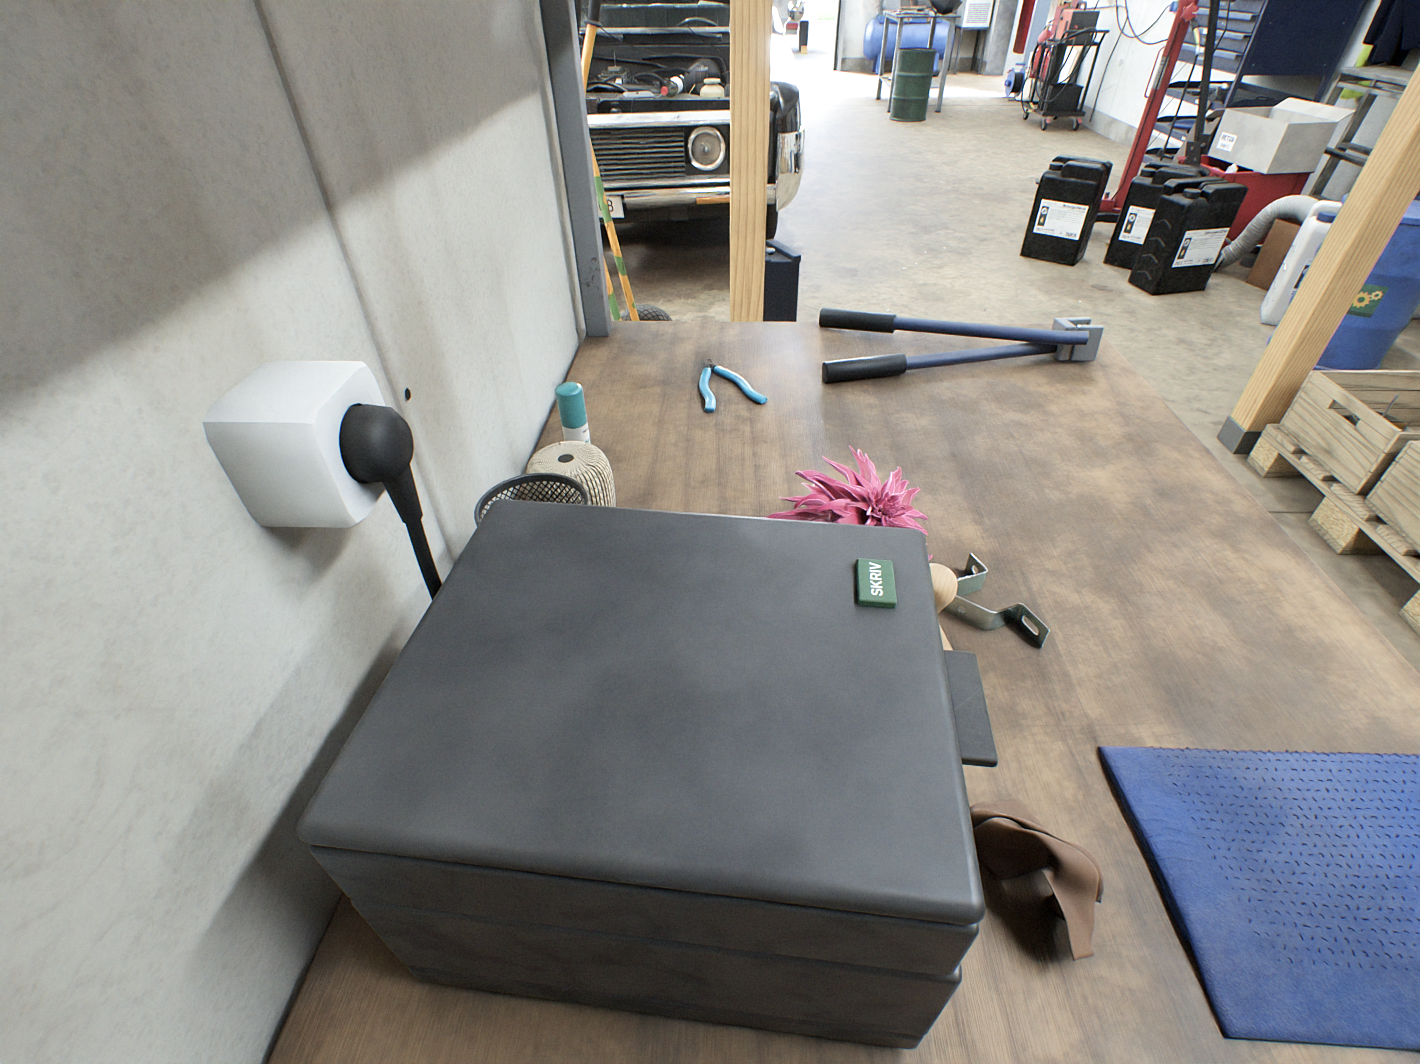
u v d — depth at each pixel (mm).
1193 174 3312
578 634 314
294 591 362
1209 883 381
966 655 328
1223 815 413
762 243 1935
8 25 218
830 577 342
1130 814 416
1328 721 469
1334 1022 334
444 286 537
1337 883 382
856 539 364
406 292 477
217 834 311
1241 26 3848
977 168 5482
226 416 300
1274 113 3712
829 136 6494
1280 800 419
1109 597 561
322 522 332
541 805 251
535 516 379
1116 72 6238
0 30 216
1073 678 498
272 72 340
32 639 228
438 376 529
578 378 859
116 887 261
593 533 368
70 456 240
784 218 4463
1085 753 452
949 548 609
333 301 393
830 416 785
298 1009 344
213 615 307
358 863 254
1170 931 369
